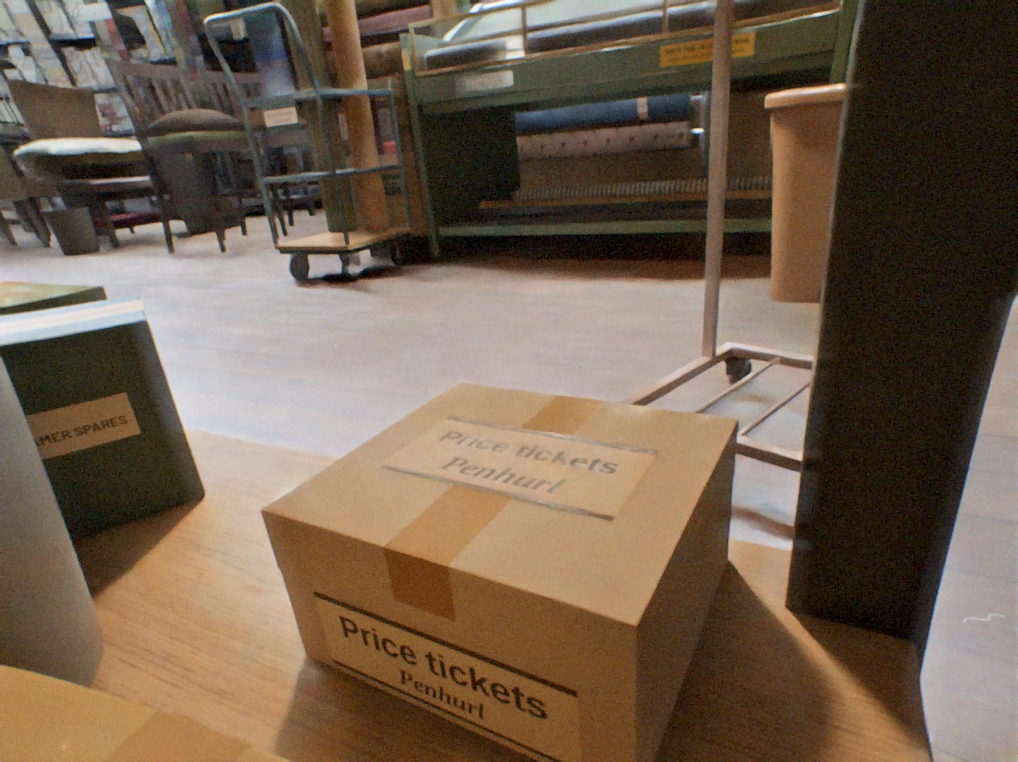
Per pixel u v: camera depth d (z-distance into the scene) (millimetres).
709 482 303
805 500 321
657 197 2564
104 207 4267
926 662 578
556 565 251
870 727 283
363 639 313
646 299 1855
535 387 1285
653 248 2602
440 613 271
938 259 252
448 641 278
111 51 5493
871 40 235
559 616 235
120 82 3432
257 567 434
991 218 240
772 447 808
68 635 324
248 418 1267
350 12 2316
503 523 281
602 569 246
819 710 293
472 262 2677
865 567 320
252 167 6123
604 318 1710
